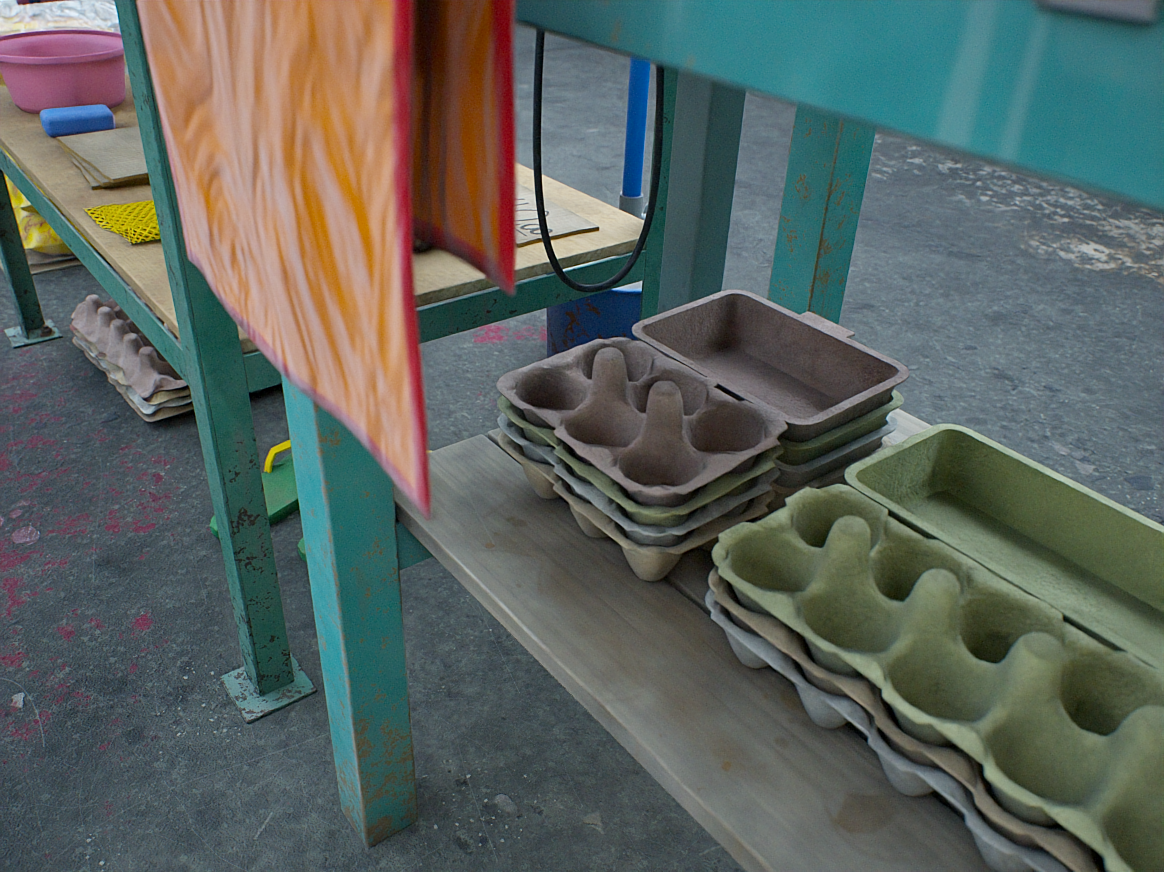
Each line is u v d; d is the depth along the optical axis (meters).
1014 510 0.562
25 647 0.910
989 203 2.106
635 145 1.249
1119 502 1.176
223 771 0.802
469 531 0.594
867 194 2.126
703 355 0.685
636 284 1.279
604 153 2.308
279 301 0.343
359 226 0.287
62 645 0.914
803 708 0.485
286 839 0.752
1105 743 0.386
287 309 0.339
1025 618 0.454
